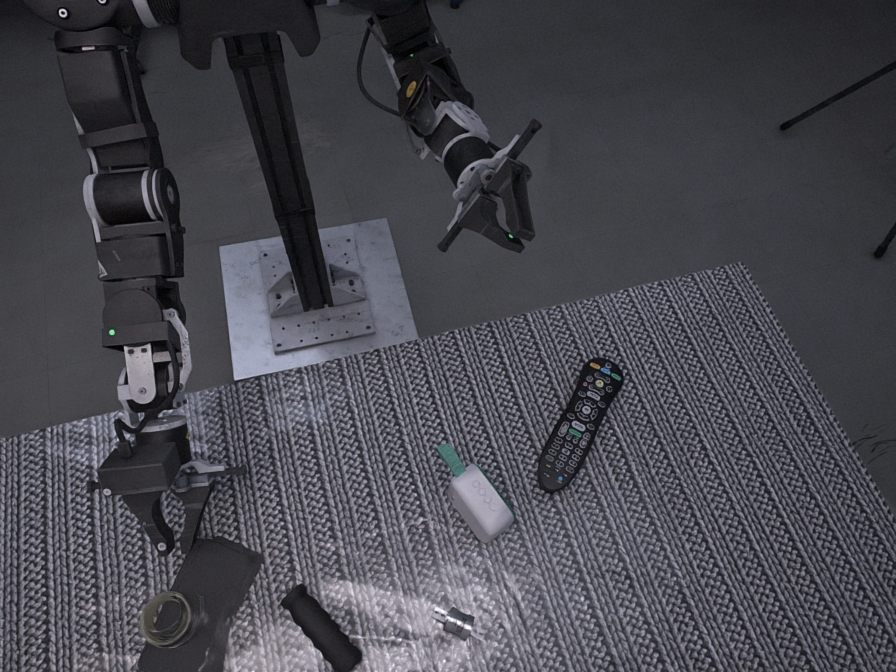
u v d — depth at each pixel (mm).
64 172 1976
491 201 682
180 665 724
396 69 823
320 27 2346
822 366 1792
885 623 784
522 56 2328
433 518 816
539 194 2030
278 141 839
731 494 851
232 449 845
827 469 873
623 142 2154
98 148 677
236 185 1985
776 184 2101
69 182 1959
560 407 896
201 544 786
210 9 631
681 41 2414
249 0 633
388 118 2150
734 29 2464
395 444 859
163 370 692
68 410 1622
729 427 895
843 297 1905
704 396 915
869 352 1821
